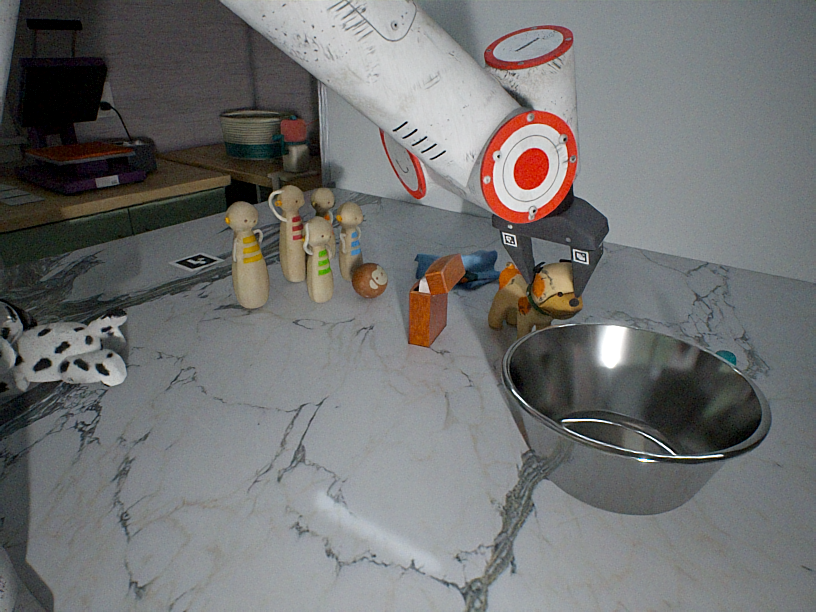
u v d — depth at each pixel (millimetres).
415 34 347
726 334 852
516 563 477
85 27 2049
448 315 905
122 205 1736
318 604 441
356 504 536
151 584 457
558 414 651
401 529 509
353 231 994
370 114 379
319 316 899
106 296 964
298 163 1951
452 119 375
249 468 580
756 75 983
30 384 719
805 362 779
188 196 1917
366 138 1550
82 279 1031
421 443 617
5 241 1527
